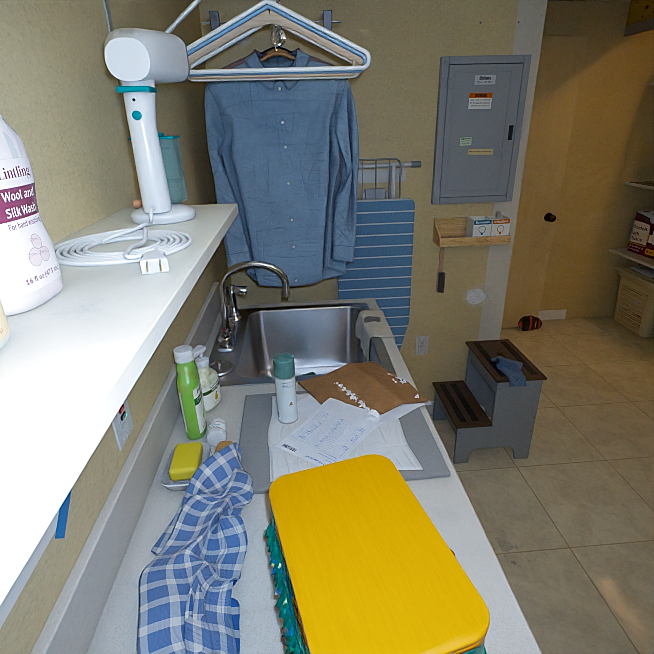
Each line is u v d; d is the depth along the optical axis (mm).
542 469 2169
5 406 252
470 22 1833
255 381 1237
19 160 368
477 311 2366
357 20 1800
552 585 1631
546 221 3286
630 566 1692
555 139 3057
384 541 510
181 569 678
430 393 2553
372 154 2010
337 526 531
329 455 938
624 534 1821
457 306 2345
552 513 1927
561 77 2903
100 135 787
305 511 553
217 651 587
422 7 1799
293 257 1626
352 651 405
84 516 660
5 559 169
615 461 2206
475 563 717
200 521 760
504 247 2234
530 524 1878
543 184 3174
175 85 1321
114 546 710
